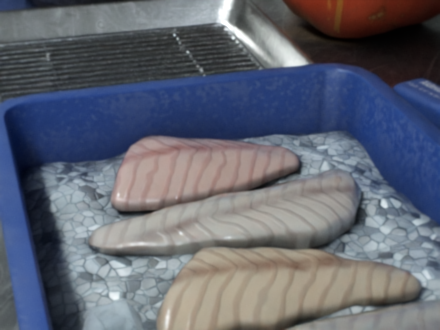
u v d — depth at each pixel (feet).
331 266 1.968
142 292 1.987
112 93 2.511
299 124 2.700
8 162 2.149
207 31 3.619
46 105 2.468
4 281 2.157
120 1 3.521
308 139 2.653
